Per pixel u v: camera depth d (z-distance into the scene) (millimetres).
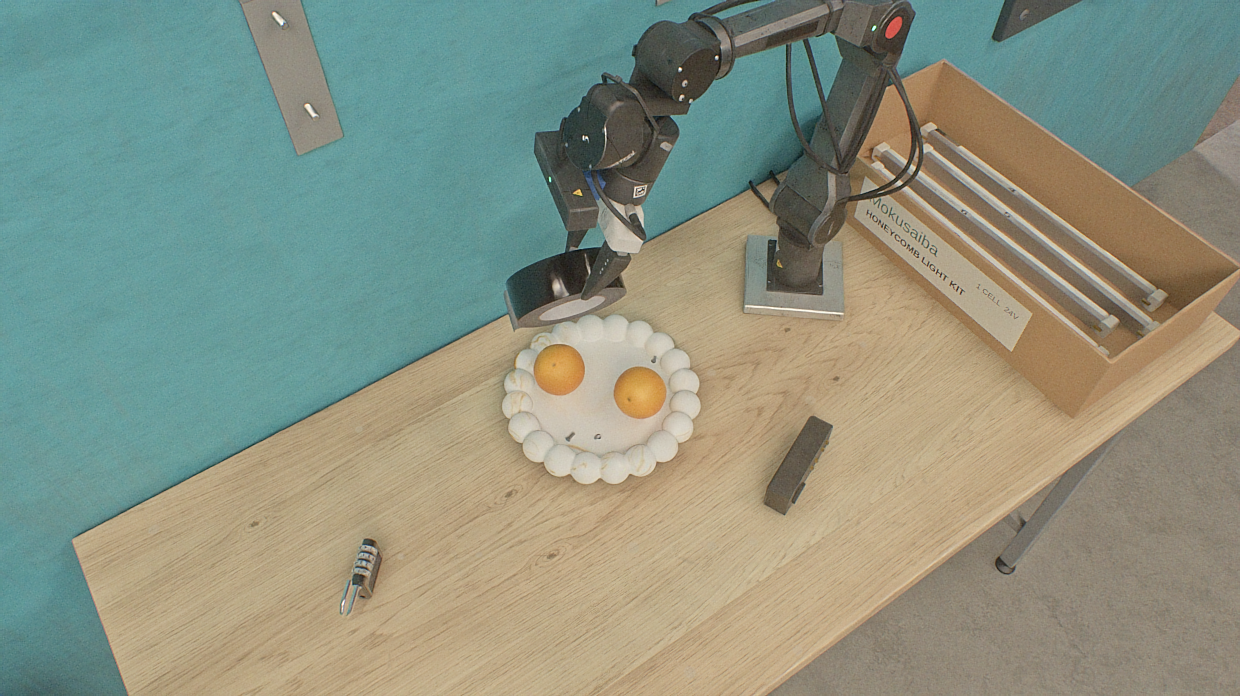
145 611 1052
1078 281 1302
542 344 1218
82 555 1092
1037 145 1356
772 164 1452
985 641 1831
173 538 1104
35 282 866
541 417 1174
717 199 1429
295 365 1141
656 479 1145
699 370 1241
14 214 811
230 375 1089
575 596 1058
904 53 1454
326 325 1125
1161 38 1996
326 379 1191
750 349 1260
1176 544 1948
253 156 909
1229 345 1273
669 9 1098
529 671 1009
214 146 877
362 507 1126
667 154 897
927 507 1120
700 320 1290
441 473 1153
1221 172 2600
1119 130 2224
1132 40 1916
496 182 1127
